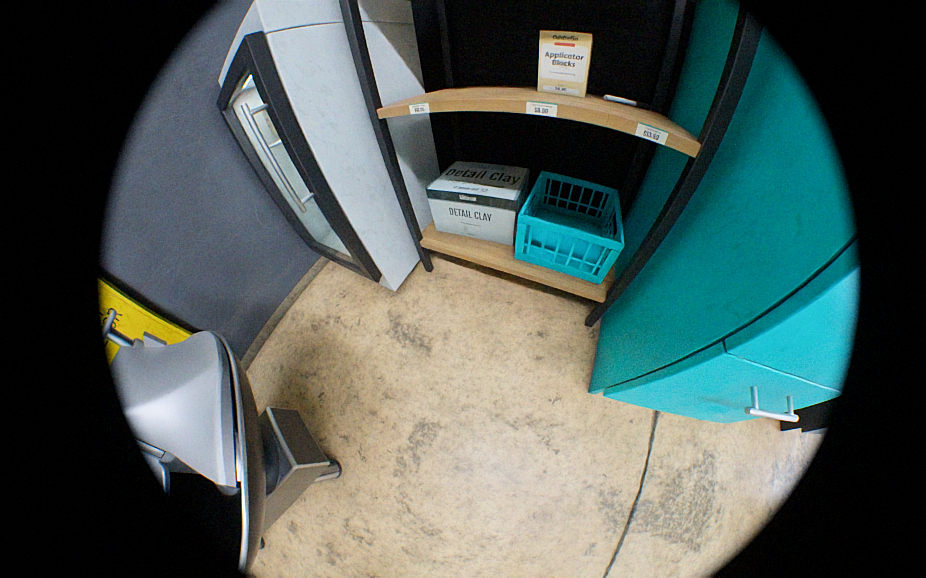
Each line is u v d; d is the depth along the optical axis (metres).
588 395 0.477
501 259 0.579
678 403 0.270
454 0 0.289
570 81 0.291
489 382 0.527
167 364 0.100
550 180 0.611
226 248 0.410
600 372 0.459
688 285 0.229
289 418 0.310
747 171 0.118
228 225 0.399
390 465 0.391
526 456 0.401
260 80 0.146
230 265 0.435
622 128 0.208
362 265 0.533
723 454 0.262
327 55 0.213
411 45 0.350
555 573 0.190
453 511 0.321
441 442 0.434
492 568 0.217
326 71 0.231
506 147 0.630
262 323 0.587
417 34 0.392
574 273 0.519
